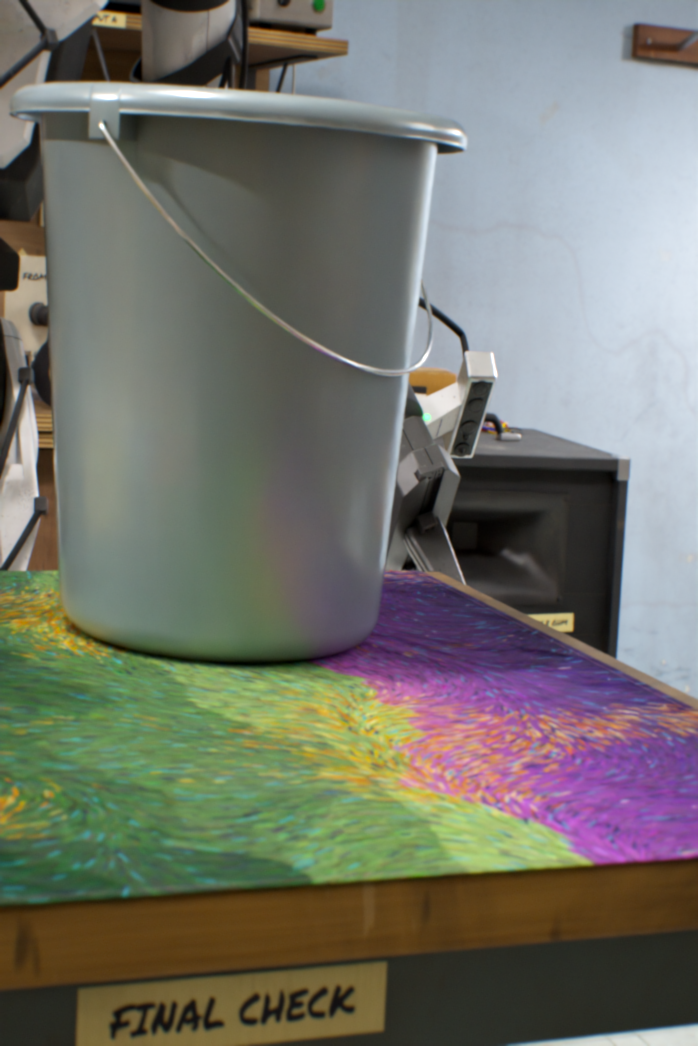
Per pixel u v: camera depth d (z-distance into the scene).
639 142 3.468
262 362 1.016
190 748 0.882
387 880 0.728
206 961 0.701
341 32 3.219
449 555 1.449
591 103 3.420
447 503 1.463
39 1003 0.705
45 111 1.064
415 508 1.443
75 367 1.058
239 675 1.033
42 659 1.036
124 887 0.692
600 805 0.840
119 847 0.735
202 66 1.667
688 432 3.587
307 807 0.805
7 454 1.563
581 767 0.899
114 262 1.023
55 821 0.761
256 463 1.027
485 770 0.882
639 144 3.469
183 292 1.009
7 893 0.677
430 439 1.463
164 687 0.994
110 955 0.686
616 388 3.514
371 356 1.054
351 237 1.025
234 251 1.003
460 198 3.343
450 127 1.053
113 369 1.034
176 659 1.060
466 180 3.343
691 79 3.494
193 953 0.698
